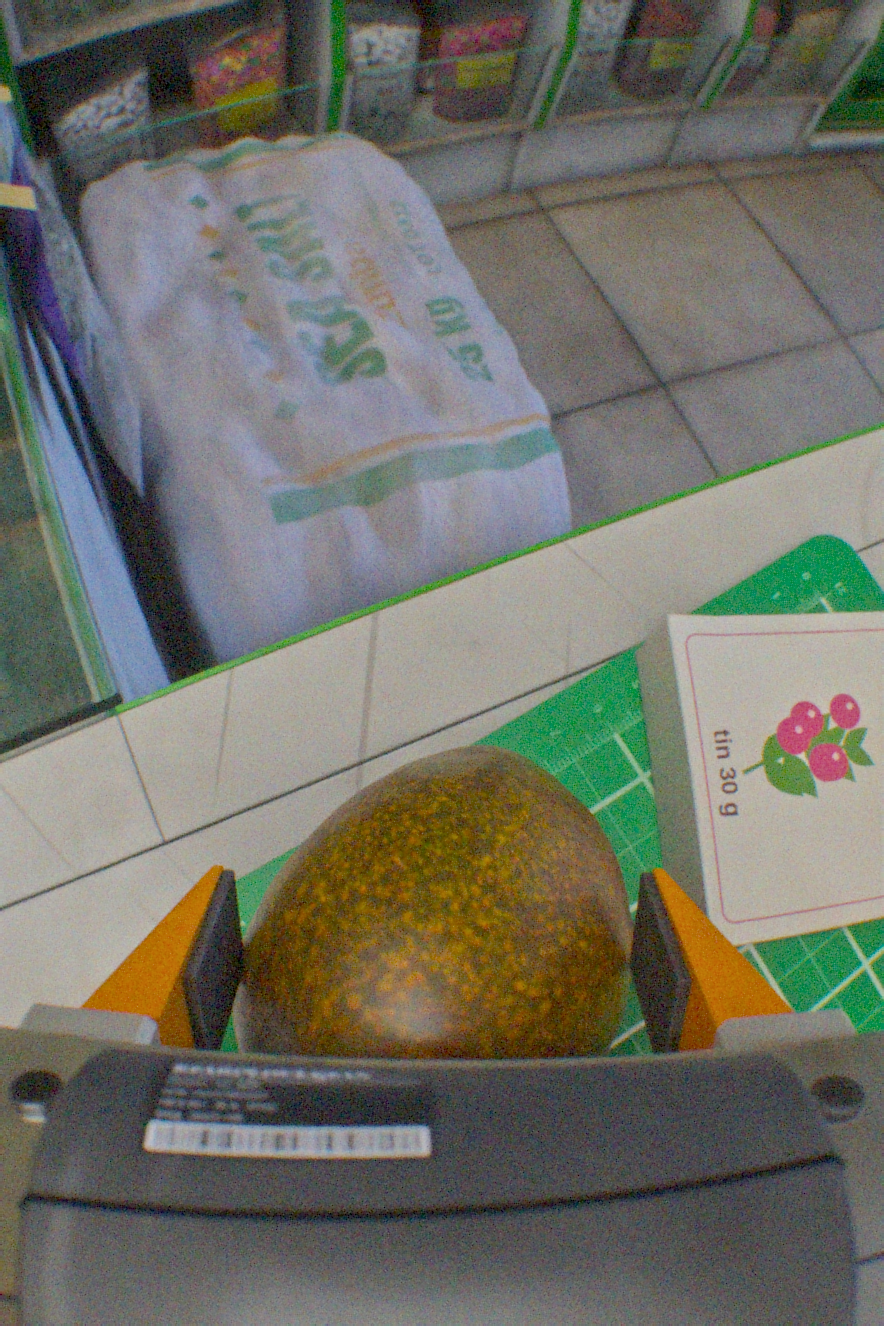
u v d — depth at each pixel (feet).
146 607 3.056
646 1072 0.227
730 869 0.667
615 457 4.416
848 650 0.734
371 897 0.491
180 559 2.639
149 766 0.746
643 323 4.704
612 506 4.331
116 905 0.708
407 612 0.811
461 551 2.827
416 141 4.132
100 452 3.791
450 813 0.534
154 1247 0.168
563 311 4.663
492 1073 0.232
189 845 0.731
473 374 2.872
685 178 5.147
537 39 3.860
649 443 4.466
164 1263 0.166
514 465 2.847
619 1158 0.191
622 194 5.026
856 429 4.679
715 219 5.054
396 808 0.543
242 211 2.973
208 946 0.458
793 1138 0.192
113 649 1.307
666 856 0.740
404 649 0.800
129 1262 0.165
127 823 0.729
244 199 3.003
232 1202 0.178
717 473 4.467
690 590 0.849
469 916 0.485
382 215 3.051
